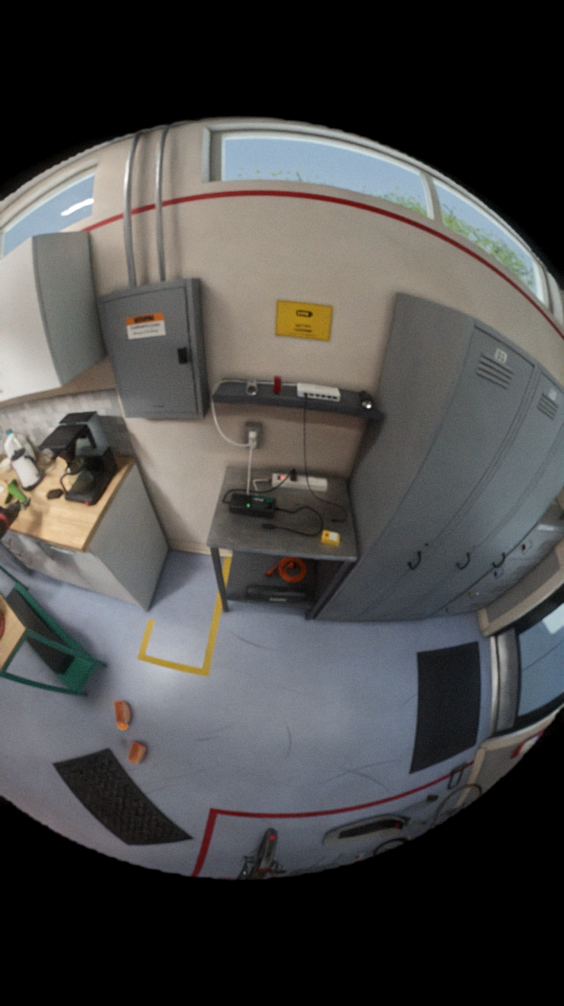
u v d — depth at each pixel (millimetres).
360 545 993
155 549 1769
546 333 335
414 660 1326
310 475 1268
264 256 608
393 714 1087
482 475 569
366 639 1492
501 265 263
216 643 1530
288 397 865
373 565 997
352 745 990
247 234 548
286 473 1278
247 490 1181
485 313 497
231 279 686
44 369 670
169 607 1696
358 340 779
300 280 657
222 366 950
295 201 419
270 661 1443
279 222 498
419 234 381
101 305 684
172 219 501
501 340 289
